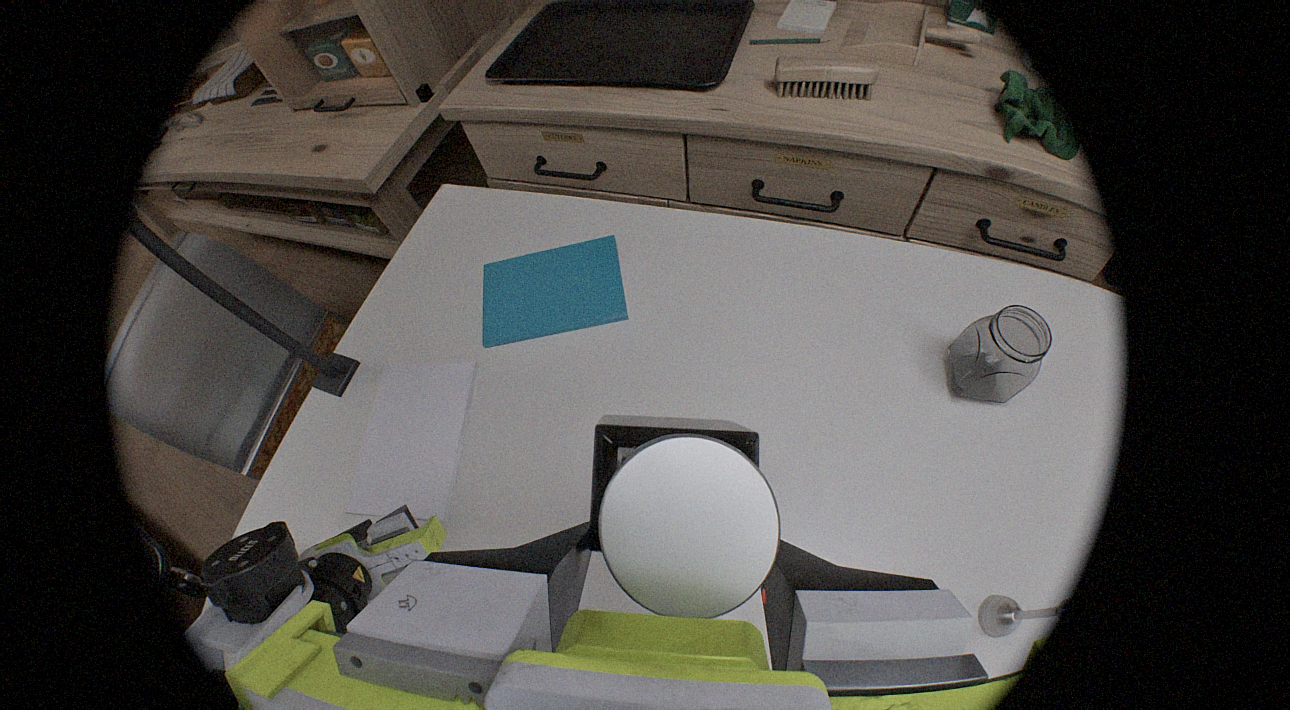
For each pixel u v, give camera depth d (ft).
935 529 1.397
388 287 2.374
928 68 2.083
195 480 5.294
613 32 2.696
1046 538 1.293
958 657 0.275
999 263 1.796
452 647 0.273
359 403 2.054
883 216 2.271
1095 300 1.623
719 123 2.132
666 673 0.215
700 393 1.777
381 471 1.830
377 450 1.880
